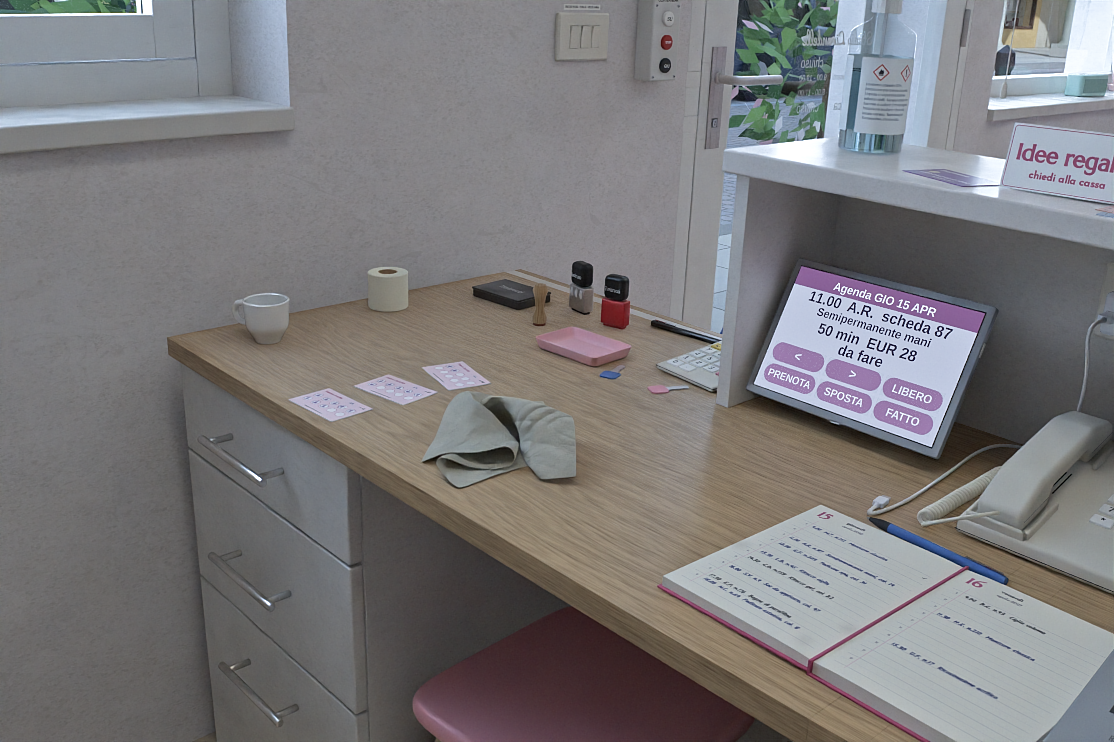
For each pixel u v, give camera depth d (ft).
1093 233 2.926
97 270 4.531
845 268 4.284
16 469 4.527
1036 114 9.968
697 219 7.122
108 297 4.596
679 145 6.800
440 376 4.313
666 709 4.016
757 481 3.515
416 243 5.628
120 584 5.009
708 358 4.485
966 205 3.183
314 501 4.019
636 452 3.697
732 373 4.071
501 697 4.050
